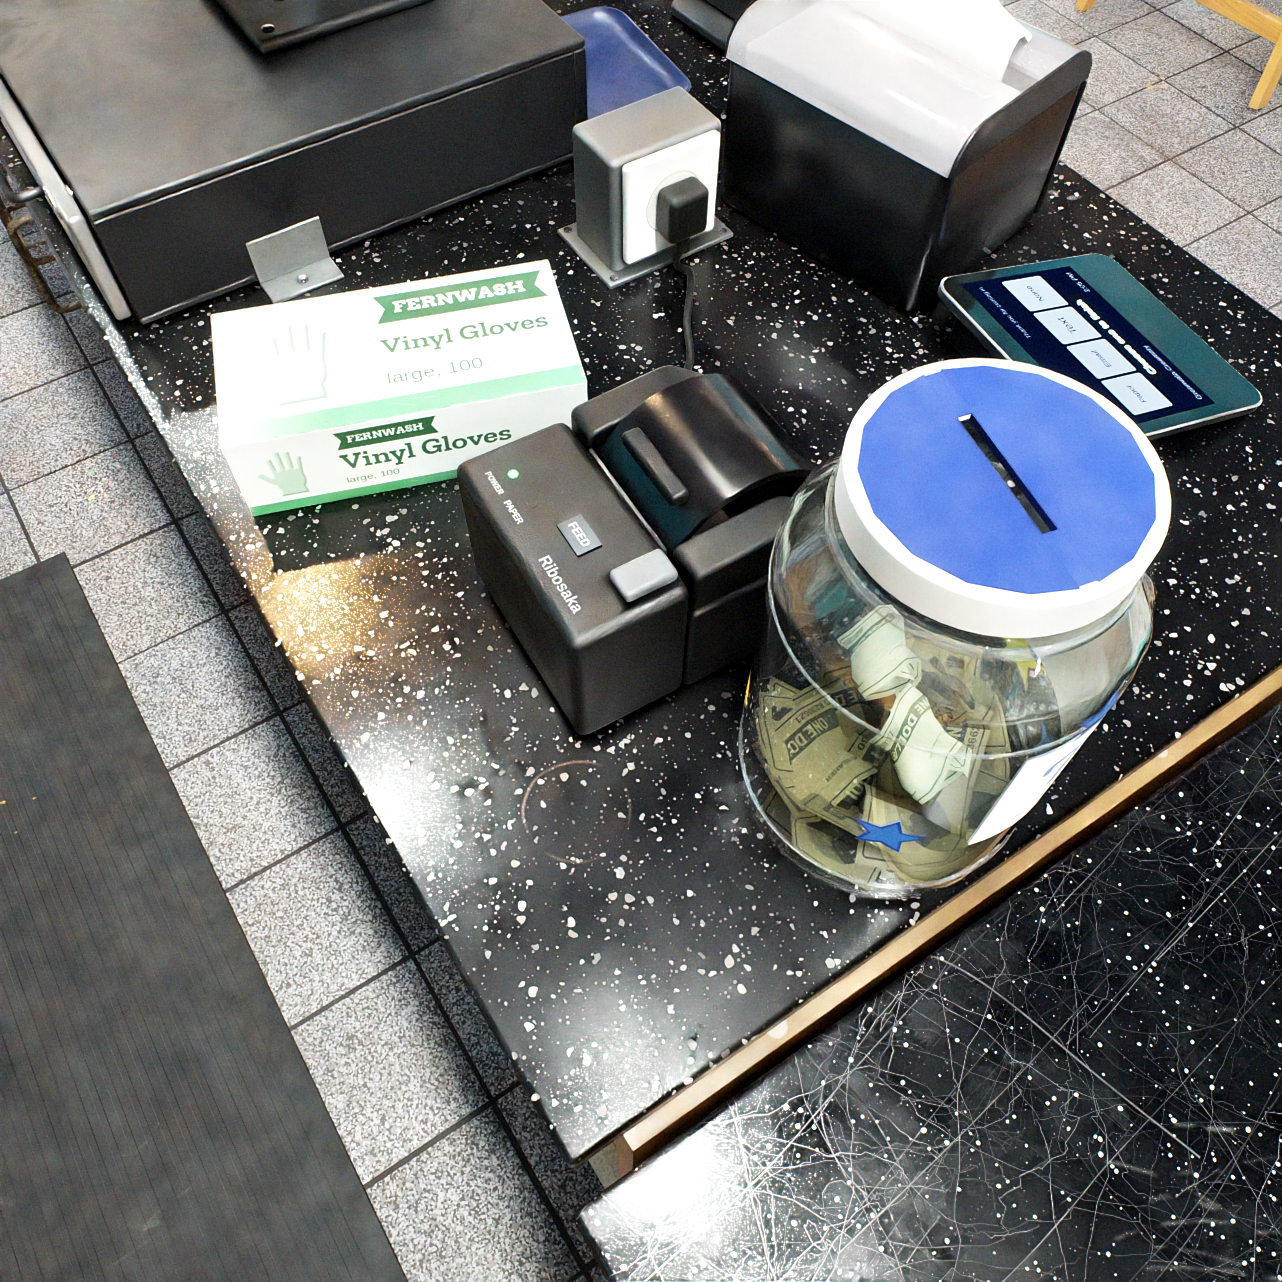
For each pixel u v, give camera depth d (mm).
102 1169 1230
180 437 777
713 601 603
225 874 1416
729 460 592
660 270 875
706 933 591
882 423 428
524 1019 567
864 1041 529
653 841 619
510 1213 1212
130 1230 1199
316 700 665
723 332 838
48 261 1132
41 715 1534
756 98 821
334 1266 1182
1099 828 705
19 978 1342
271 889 1406
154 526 1715
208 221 799
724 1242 483
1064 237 900
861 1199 492
